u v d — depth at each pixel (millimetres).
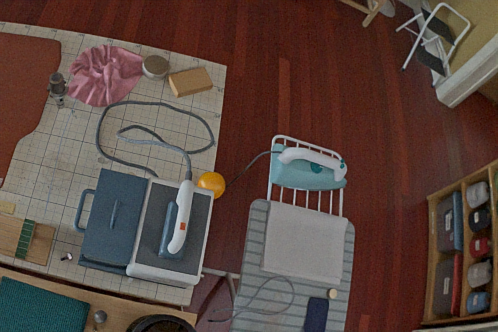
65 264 1085
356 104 2241
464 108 2360
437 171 2144
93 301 963
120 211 964
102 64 1246
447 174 2144
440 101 2342
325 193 2042
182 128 1221
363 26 2481
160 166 1181
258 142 2109
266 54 2299
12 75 1247
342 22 2465
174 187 986
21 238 1062
